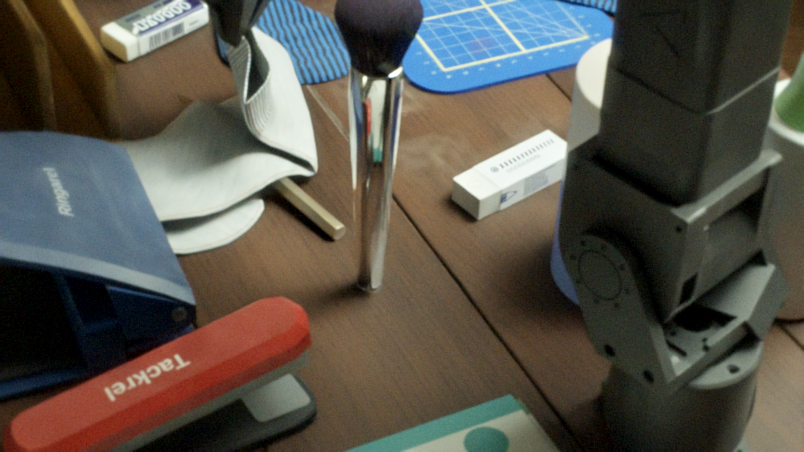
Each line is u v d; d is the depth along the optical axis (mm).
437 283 839
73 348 786
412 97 954
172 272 777
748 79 643
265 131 881
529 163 890
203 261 846
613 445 763
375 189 786
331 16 1012
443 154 916
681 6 615
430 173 904
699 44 618
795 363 806
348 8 730
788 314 822
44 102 866
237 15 840
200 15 991
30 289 815
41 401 771
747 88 646
